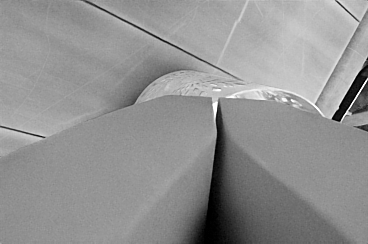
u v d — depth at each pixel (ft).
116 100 0.517
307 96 0.692
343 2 0.618
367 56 0.716
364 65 2.475
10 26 0.413
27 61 0.439
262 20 0.562
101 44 0.469
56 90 0.472
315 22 0.611
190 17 0.506
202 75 0.406
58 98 0.478
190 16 0.505
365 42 0.689
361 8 0.643
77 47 0.457
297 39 0.612
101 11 0.449
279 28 0.584
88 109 0.505
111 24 0.462
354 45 0.683
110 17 0.457
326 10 0.609
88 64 0.474
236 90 0.247
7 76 0.437
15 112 0.462
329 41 0.647
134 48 0.491
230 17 0.534
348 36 0.662
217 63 0.563
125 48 0.486
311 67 0.659
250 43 0.573
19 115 0.466
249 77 0.606
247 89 0.244
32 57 0.439
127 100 0.525
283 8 0.568
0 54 0.422
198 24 0.517
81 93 0.489
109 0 0.447
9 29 0.414
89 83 0.487
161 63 0.520
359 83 0.798
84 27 0.449
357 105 2.400
